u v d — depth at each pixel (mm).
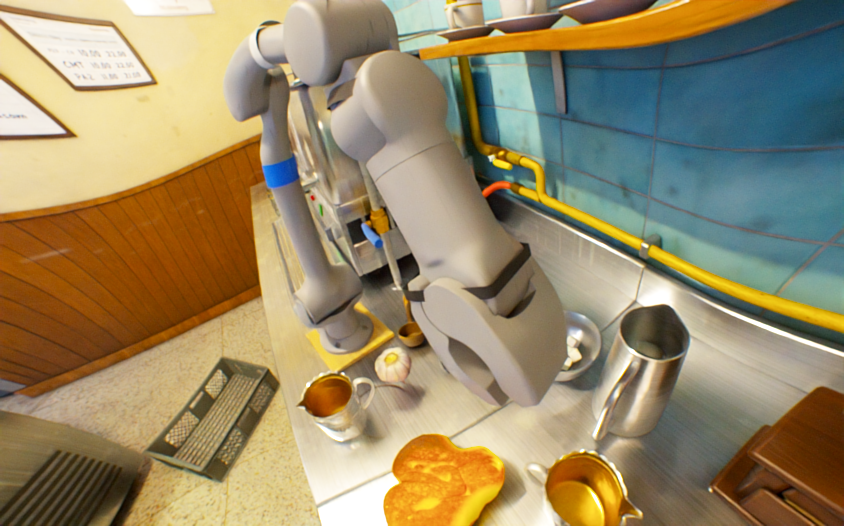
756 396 380
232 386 1736
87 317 1912
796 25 292
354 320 612
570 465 330
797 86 300
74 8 1436
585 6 242
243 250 2291
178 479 1308
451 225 221
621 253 567
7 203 1586
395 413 493
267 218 1278
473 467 355
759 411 367
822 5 284
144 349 2149
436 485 341
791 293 358
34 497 1046
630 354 315
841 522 250
